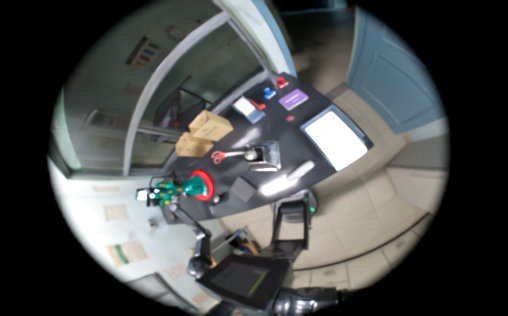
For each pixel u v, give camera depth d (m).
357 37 0.260
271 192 0.431
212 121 0.439
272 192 0.429
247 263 0.243
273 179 0.435
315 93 0.381
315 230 0.980
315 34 1.117
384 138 0.730
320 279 0.432
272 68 0.469
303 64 1.285
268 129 0.471
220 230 1.490
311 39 1.178
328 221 0.935
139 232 0.621
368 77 0.550
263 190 0.449
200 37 0.202
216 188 0.577
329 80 1.095
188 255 0.795
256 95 0.523
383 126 0.736
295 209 0.862
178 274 0.460
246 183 0.476
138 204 0.869
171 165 0.886
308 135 0.346
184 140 0.555
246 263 0.244
